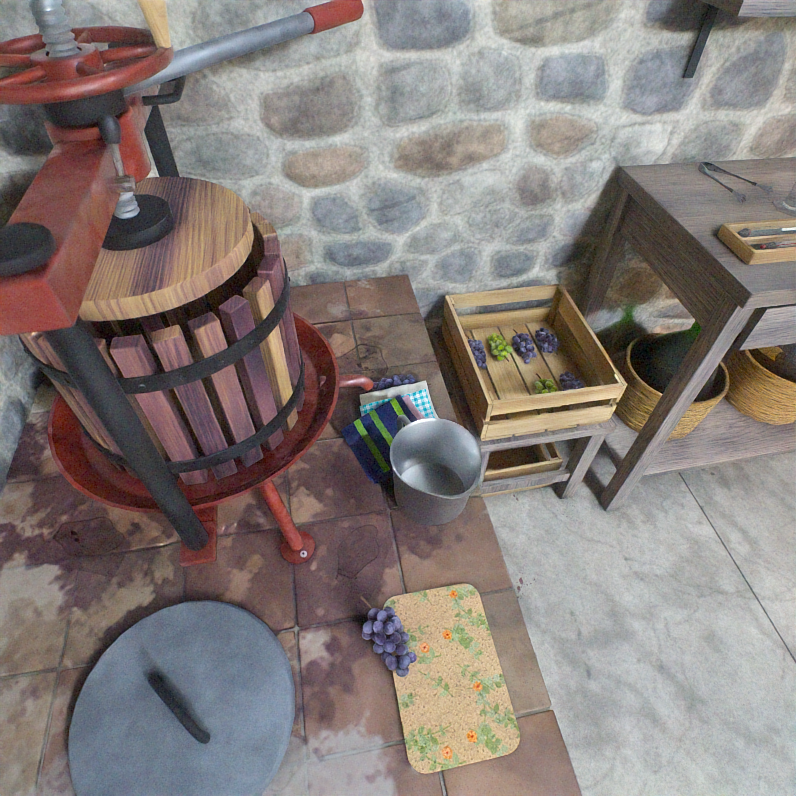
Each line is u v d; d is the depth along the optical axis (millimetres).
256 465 782
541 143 1217
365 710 721
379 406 1050
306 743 694
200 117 1038
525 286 1546
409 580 846
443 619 801
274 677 725
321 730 704
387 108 1097
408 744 690
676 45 1106
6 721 700
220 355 608
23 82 452
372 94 1077
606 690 1288
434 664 758
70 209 413
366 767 676
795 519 1610
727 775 1166
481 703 724
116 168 481
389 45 1007
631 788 1152
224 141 1086
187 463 710
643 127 1236
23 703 716
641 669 1321
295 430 827
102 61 495
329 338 1229
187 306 928
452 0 965
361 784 664
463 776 670
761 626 1392
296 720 711
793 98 1242
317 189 1210
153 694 707
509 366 1483
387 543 888
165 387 598
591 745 1209
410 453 956
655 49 1105
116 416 489
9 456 1017
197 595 824
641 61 1114
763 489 1683
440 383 1138
